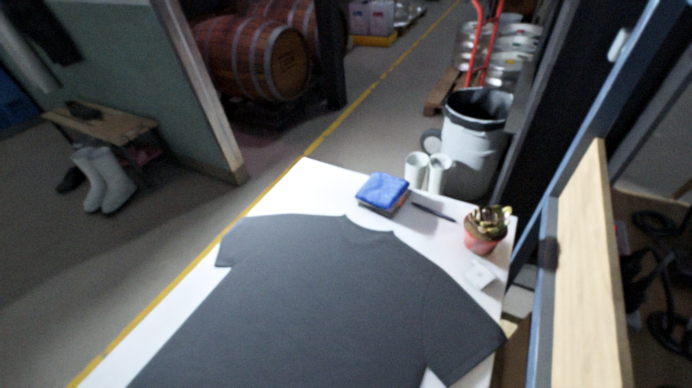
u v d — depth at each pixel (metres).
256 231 0.862
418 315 0.651
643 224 0.641
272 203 0.949
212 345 0.638
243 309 0.692
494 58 2.515
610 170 1.049
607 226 0.476
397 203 0.879
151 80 1.877
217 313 0.690
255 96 2.539
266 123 2.746
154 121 2.176
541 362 0.511
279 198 0.963
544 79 0.928
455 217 0.849
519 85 1.571
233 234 0.859
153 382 0.594
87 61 2.107
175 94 1.852
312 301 0.693
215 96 1.851
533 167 1.264
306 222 0.873
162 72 1.765
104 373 0.618
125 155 2.115
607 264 0.430
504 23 3.292
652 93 0.914
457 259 0.750
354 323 0.649
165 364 0.617
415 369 0.576
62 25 1.950
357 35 4.354
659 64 0.877
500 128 1.553
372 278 0.724
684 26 0.805
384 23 4.100
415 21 4.835
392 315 0.655
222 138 1.990
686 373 0.459
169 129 2.193
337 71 2.754
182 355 0.628
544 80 0.929
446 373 0.566
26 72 2.488
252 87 2.426
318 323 0.655
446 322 0.635
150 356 0.636
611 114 0.606
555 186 0.763
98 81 2.228
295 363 0.600
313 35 2.715
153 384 0.592
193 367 0.609
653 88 0.917
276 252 0.803
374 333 0.630
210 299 0.716
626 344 0.353
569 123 1.091
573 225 0.614
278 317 0.672
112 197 2.117
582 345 0.428
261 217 0.900
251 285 0.736
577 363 0.426
